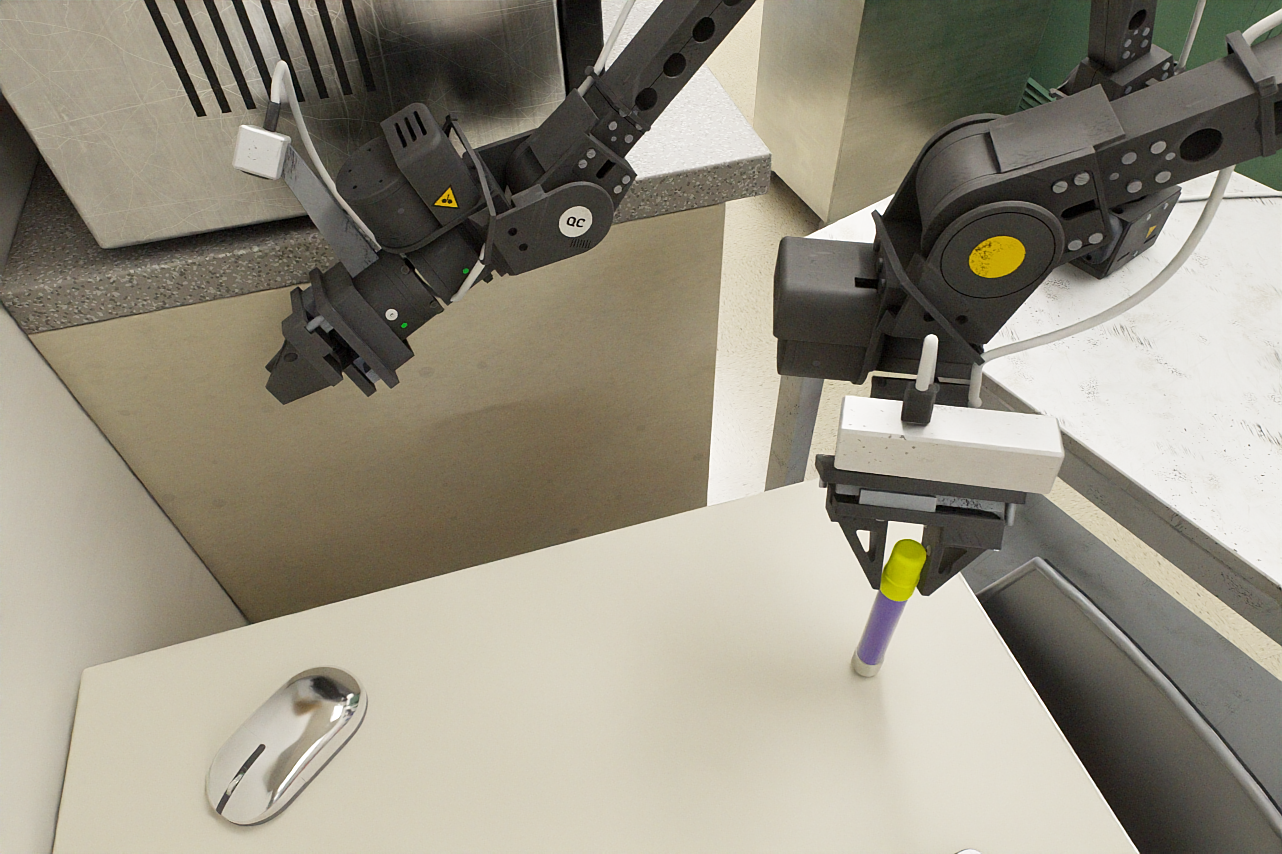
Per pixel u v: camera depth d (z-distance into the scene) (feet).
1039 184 1.208
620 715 1.848
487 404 2.741
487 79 2.006
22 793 1.709
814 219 7.138
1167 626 3.740
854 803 1.720
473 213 1.783
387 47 1.891
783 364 1.538
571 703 1.868
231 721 1.861
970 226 1.227
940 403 1.495
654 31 1.763
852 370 1.531
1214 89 1.173
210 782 1.736
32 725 1.789
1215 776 1.646
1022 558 3.978
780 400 3.485
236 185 2.020
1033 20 6.135
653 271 2.535
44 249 2.127
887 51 5.783
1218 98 1.159
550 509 3.250
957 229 1.233
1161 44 5.539
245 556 2.942
